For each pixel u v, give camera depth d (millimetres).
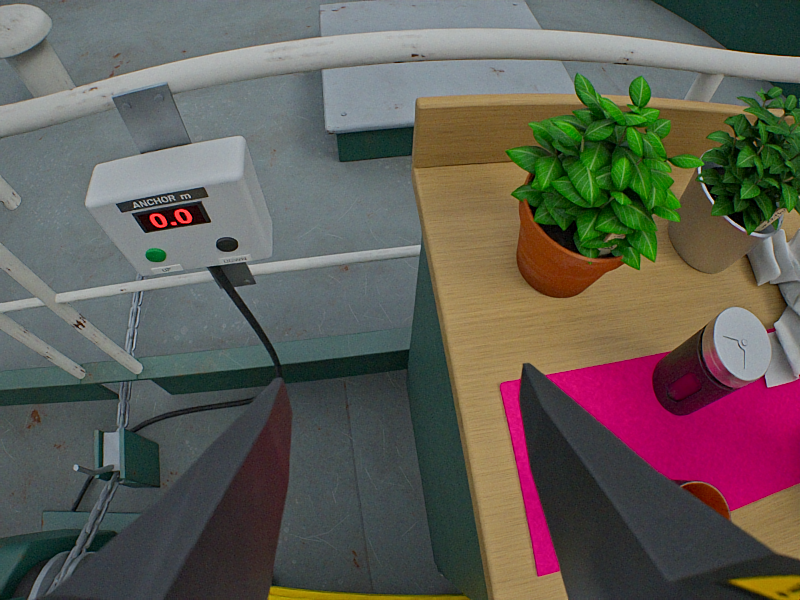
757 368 309
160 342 1301
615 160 312
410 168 1590
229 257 563
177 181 440
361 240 1464
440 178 510
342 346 1093
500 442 395
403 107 1453
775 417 400
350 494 1151
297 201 1520
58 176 1565
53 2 2147
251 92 1745
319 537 1101
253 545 75
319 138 1639
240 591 68
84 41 1963
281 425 93
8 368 1232
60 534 856
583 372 419
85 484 1086
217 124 1668
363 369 1244
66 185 1545
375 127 1427
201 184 444
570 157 340
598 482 64
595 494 65
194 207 468
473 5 1745
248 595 71
